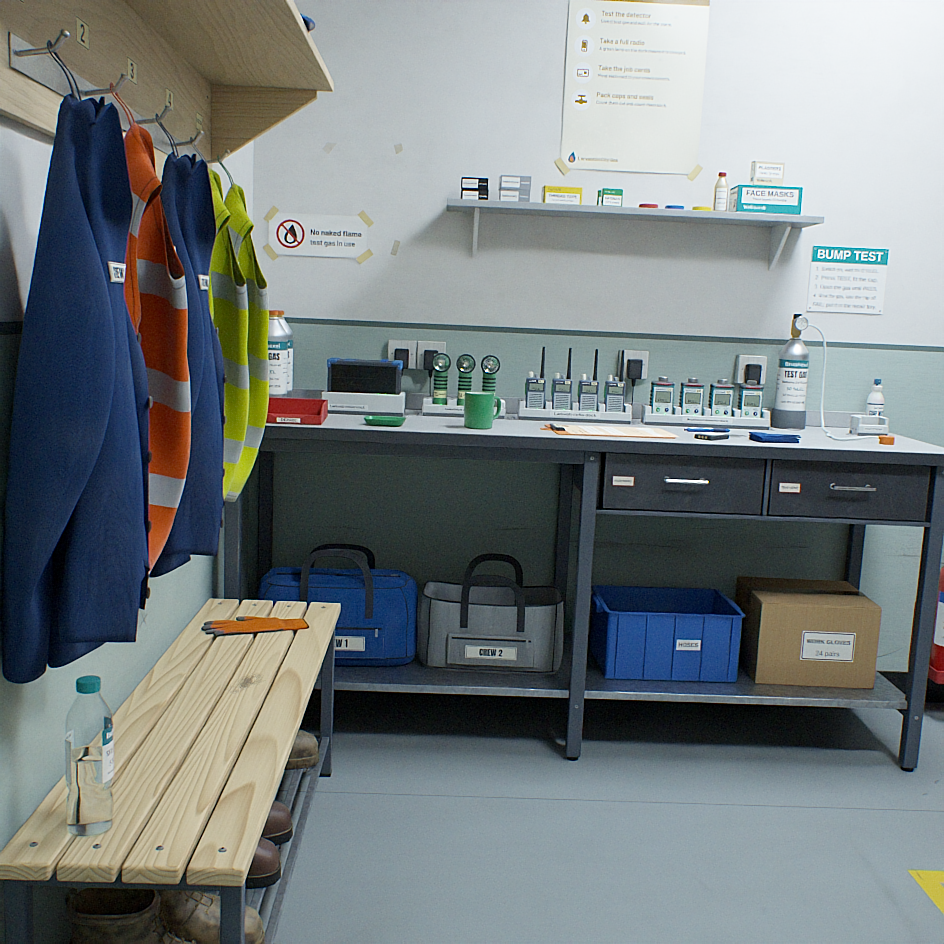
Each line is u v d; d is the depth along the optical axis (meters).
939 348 3.321
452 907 2.163
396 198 3.211
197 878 1.426
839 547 3.411
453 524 3.369
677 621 2.966
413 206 3.216
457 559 3.387
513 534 3.379
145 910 1.616
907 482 2.800
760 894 2.265
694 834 2.517
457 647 2.965
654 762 2.916
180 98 2.235
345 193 3.205
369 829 2.470
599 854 2.403
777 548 3.407
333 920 2.098
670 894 2.249
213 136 2.530
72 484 1.382
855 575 3.366
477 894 2.215
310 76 2.376
